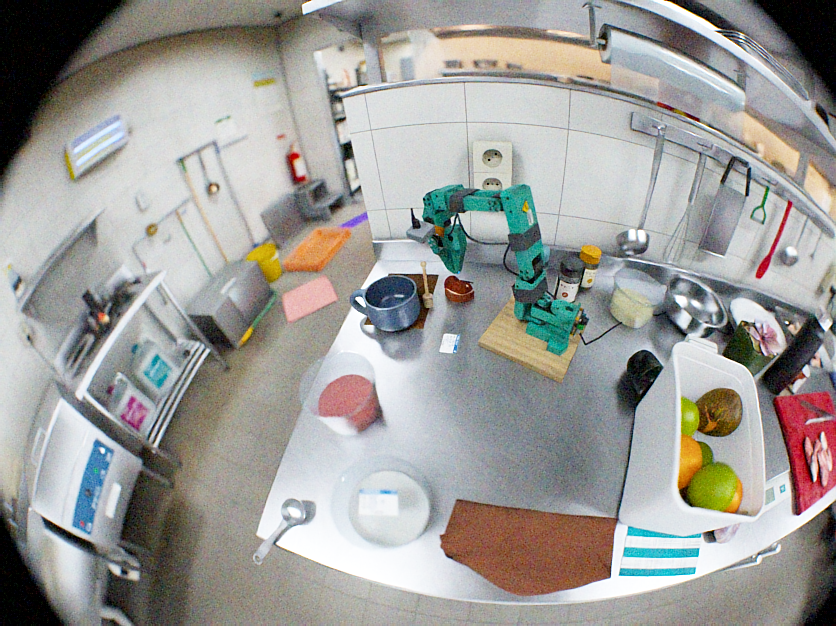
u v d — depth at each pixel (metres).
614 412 0.419
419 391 0.483
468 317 0.585
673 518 0.214
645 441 0.322
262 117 1.961
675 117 0.316
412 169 0.561
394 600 0.842
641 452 0.322
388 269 0.719
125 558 0.621
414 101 0.439
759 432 0.202
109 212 0.850
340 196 3.130
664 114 0.324
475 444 0.415
